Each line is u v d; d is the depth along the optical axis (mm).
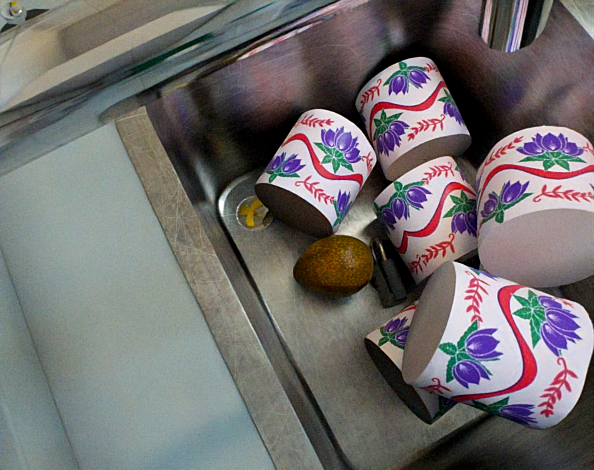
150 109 340
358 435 478
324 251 463
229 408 269
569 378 292
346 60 455
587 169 346
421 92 470
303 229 528
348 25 409
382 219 487
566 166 345
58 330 281
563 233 339
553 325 300
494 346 295
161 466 260
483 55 462
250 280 522
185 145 424
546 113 423
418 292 522
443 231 433
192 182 434
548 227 338
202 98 401
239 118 454
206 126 438
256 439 265
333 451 426
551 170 345
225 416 268
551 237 346
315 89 473
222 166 516
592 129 385
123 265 294
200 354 278
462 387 310
